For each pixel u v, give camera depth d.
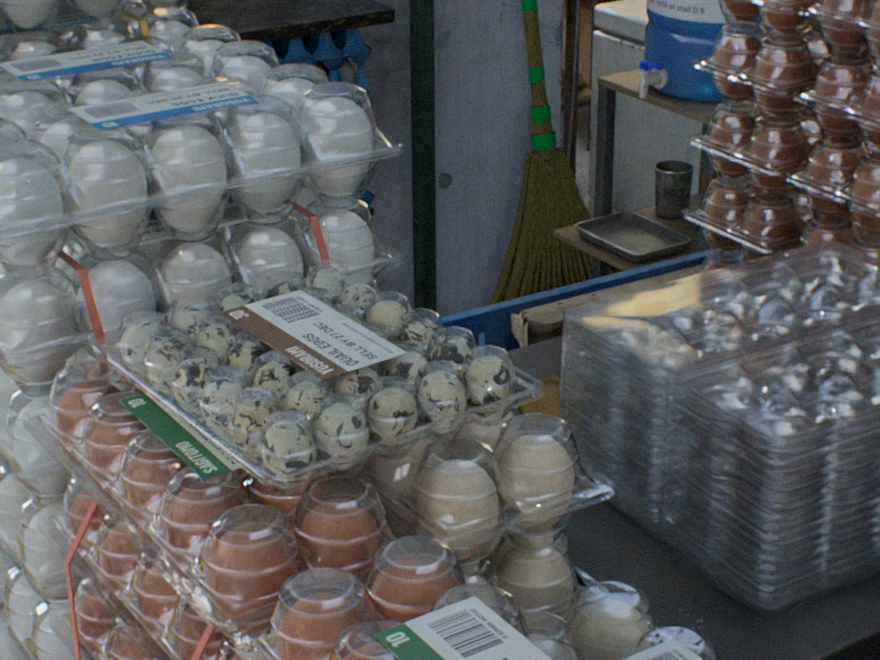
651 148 3.574
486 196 3.471
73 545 0.906
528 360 1.391
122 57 1.071
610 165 3.140
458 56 3.309
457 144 3.383
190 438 0.826
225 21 2.583
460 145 3.388
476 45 3.324
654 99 2.956
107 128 0.933
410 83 3.267
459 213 3.447
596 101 3.697
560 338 1.431
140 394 0.871
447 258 3.470
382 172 3.303
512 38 3.368
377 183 3.306
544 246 3.373
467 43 3.310
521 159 3.489
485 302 3.570
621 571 1.096
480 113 3.388
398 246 3.389
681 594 1.071
